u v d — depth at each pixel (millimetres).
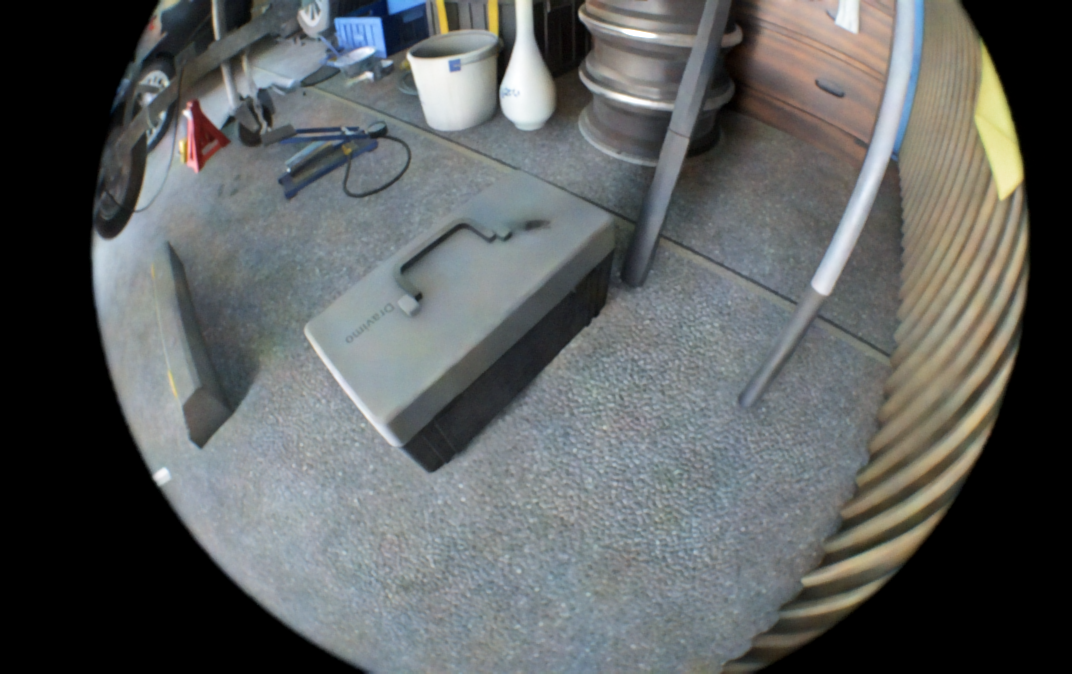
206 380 490
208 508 346
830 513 406
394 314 469
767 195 910
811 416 536
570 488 497
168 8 998
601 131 1028
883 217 859
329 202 926
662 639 308
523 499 485
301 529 402
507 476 509
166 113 1506
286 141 881
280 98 1489
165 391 503
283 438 513
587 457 529
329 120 1244
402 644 280
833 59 871
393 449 528
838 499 420
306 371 609
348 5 1834
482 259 528
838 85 907
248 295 721
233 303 703
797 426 528
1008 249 203
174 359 462
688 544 423
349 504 454
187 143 1194
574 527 455
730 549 406
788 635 188
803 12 846
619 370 625
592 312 670
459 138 1090
